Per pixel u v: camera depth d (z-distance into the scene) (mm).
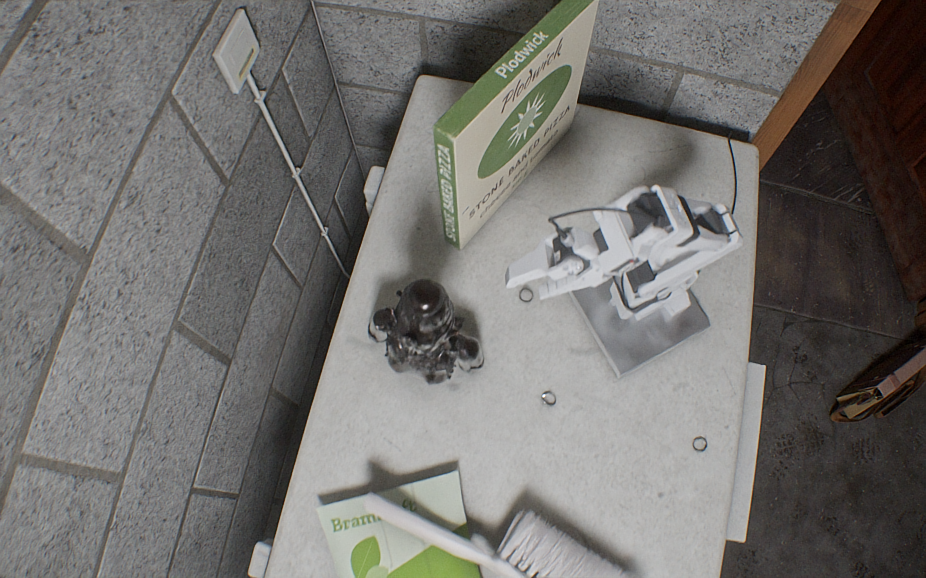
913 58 1589
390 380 861
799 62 900
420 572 719
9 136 472
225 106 844
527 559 716
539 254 639
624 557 778
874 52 1750
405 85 1212
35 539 587
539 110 824
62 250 577
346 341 880
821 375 1727
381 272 917
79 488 662
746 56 924
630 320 875
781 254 1864
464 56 1094
